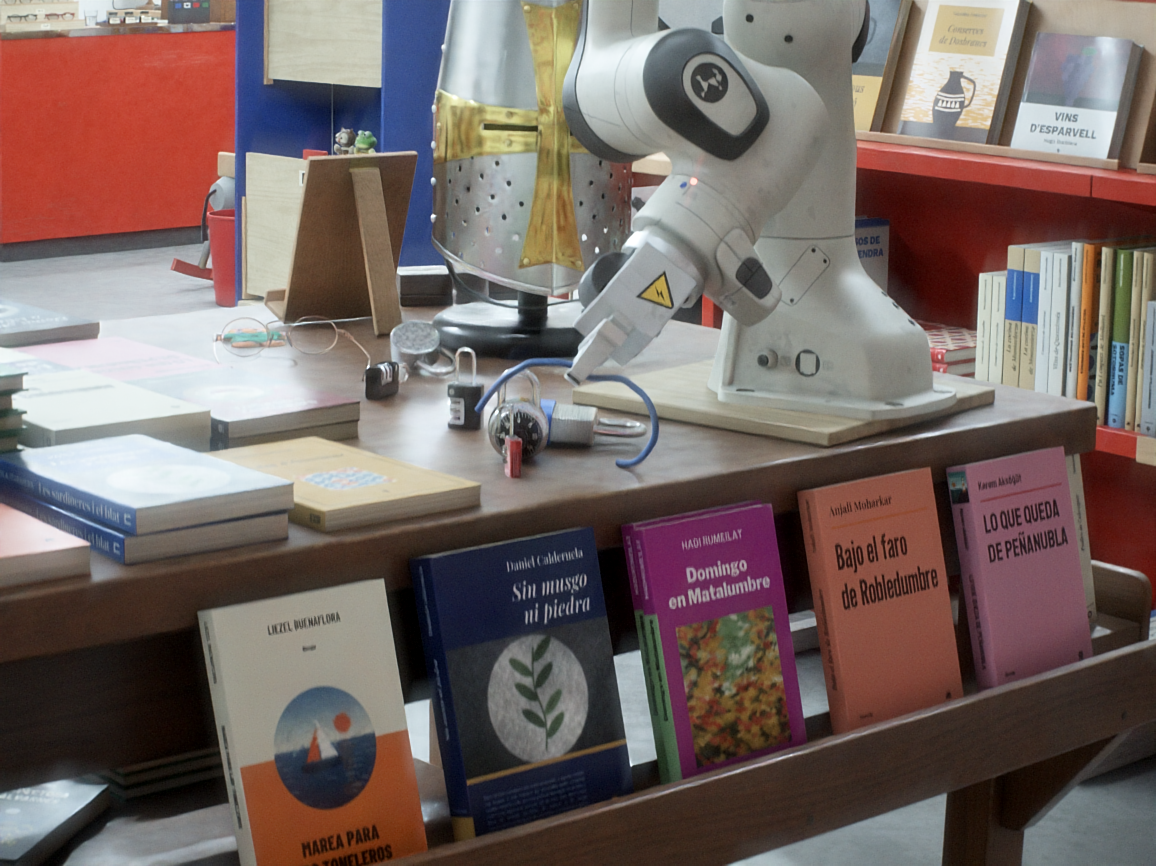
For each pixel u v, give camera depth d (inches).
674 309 73.90
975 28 154.83
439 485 69.76
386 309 98.77
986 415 84.45
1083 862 135.57
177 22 389.85
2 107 369.62
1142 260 140.19
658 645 71.68
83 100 378.88
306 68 315.85
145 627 62.27
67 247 382.21
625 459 76.50
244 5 319.03
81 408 74.27
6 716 61.53
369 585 65.84
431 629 67.11
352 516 67.14
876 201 170.54
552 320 95.65
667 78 74.08
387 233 99.26
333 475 70.77
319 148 330.80
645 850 68.18
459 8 93.79
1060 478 84.28
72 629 60.83
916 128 156.96
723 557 73.55
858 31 83.31
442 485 69.77
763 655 74.18
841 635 76.76
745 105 74.90
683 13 265.95
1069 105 148.31
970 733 76.96
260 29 321.33
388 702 65.83
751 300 75.50
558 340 93.57
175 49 388.34
